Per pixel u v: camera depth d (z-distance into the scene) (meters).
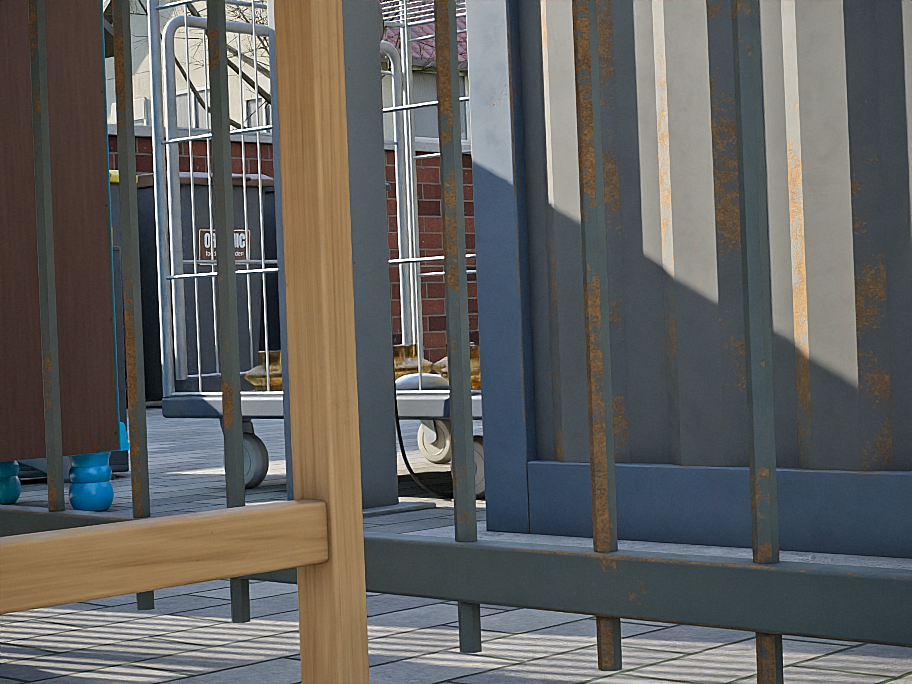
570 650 1.626
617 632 1.058
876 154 2.144
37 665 1.652
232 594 1.285
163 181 3.435
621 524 2.402
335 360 1.042
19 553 0.897
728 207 2.282
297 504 1.029
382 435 2.914
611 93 2.412
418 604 1.929
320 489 1.045
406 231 3.937
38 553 0.905
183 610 1.950
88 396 3.055
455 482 1.133
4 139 2.951
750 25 0.975
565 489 2.466
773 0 2.237
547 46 2.464
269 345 7.811
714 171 2.285
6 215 2.951
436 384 3.208
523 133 2.523
